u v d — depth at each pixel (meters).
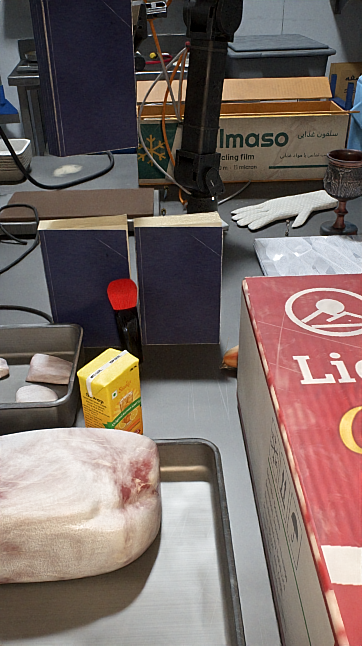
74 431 0.519
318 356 0.484
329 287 0.583
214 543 0.525
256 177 1.360
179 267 0.733
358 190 1.022
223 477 0.544
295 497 0.375
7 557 0.469
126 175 1.421
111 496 0.479
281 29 3.159
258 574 0.501
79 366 0.714
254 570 0.504
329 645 0.304
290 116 1.287
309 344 0.499
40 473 0.476
